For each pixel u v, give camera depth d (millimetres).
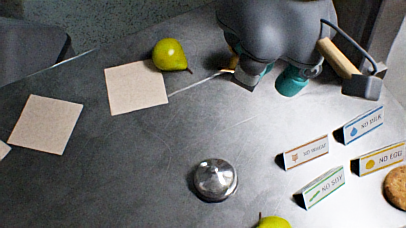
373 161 906
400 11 840
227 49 1089
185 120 1007
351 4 873
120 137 997
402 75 1189
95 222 911
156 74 1065
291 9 383
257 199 914
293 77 488
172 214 910
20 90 1069
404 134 961
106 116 1023
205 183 892
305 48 399
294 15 385
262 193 919
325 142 928
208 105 1021
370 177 921
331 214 891
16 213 930
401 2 817
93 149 987
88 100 1046
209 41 1104
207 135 986
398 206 877
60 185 953
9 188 956
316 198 892
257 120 996
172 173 950
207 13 1145
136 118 1016
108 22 2356
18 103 1053
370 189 910
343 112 993
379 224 877
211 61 1076
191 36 1114
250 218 897
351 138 951
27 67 1323
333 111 996
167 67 1031
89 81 1070
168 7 2380
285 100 1015
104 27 2342
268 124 990
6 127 1025
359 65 1013
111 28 2337
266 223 824
